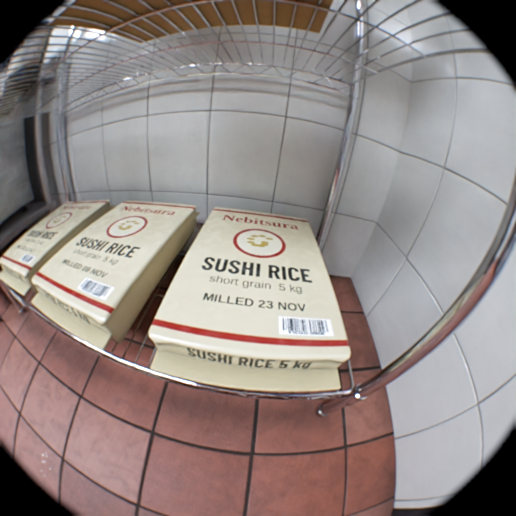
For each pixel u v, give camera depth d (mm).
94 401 251
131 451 191
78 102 347
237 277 302
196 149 487
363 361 426
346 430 276
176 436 251
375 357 433
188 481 170
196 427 277
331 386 200
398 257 435
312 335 228
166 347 213
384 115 362
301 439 269
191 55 313
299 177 515
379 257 530
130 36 114
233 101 402
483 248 162
